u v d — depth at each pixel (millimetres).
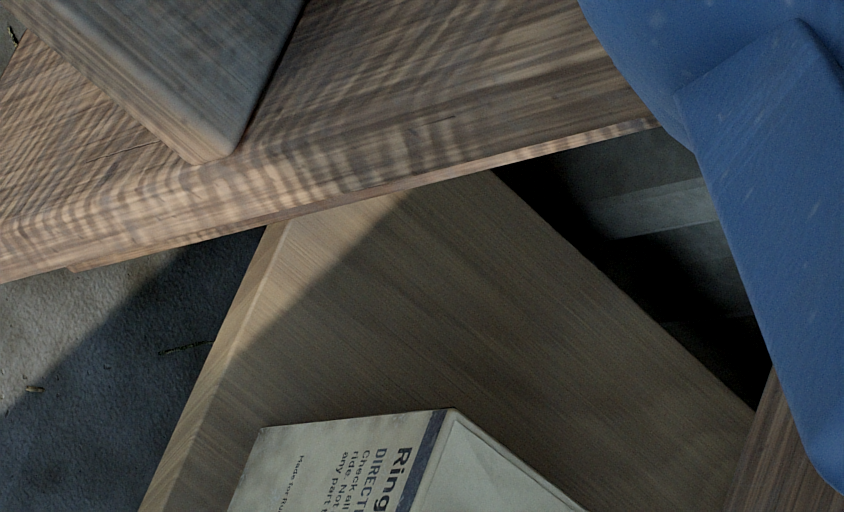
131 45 520
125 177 590
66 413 1182
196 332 1233
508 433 1074
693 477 1141
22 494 1163
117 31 519
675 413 1138
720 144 70
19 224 644
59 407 1180
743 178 66
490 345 1073
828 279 57
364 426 918
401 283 1046
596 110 444
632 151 1099
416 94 476
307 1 554
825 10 68
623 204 1111
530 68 443
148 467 1208
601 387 1111
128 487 1200
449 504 866
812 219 60
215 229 1052
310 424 956
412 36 492
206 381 992
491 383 1071
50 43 527
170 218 587
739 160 67
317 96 517
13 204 655
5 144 693
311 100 518
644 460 1123
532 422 1084
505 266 1082
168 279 1226
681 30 74
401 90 482
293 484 942
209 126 531
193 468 972
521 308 1086
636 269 1238
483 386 1068
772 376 486
